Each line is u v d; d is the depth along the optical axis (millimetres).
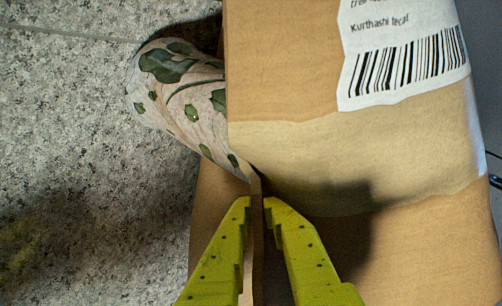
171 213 412
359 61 253
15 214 334
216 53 366
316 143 266
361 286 320
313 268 254
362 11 245
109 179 367
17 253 345
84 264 380
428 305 337
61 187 347
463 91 294
